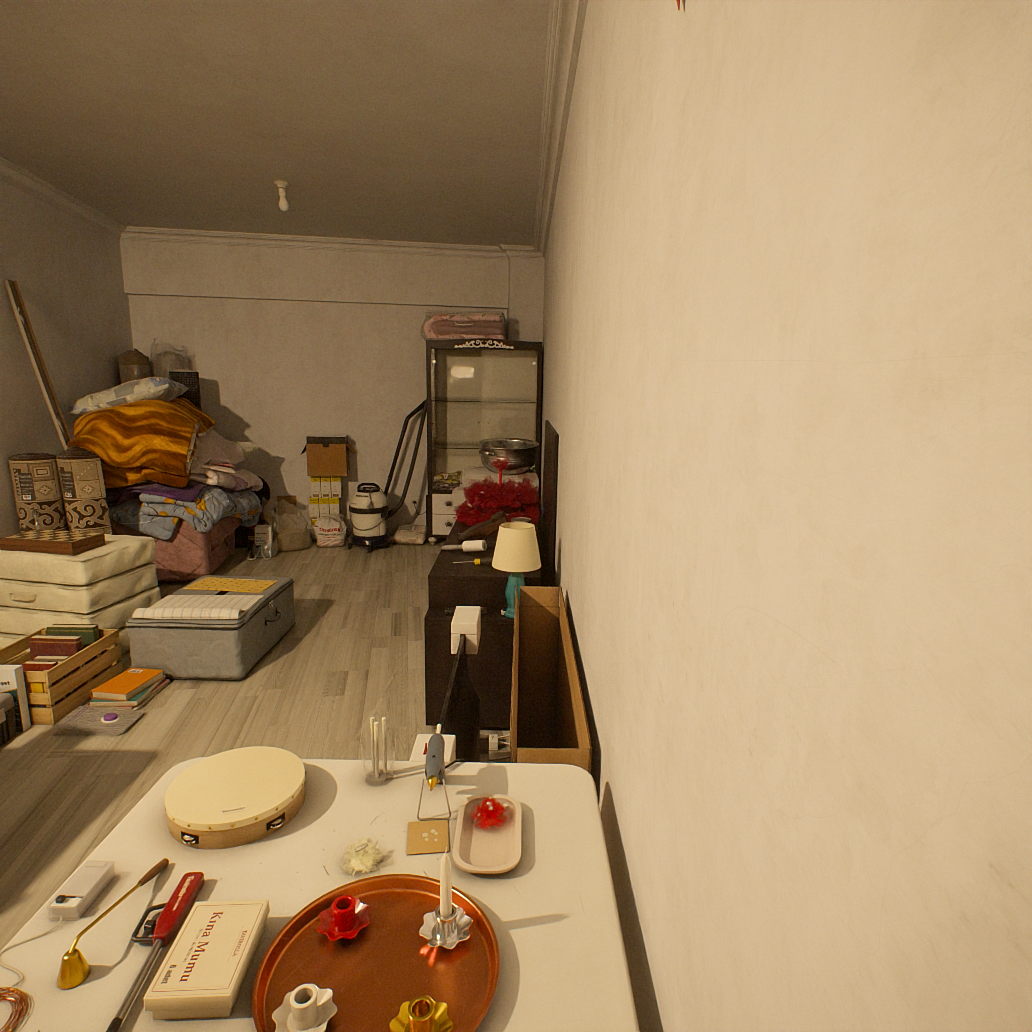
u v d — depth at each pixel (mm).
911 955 267
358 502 5358
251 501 4922
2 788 2234
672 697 688
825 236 356
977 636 232
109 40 2287
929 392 262
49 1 2056
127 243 5172
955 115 249
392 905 829
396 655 3386
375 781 1089
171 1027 669
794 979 377
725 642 515
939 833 251
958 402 244
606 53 1386
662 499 754
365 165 3550
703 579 580
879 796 293
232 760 1069
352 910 784
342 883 866
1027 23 214
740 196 498
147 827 968
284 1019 672
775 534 418
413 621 3875
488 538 3128
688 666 625
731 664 499
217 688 2987
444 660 2570
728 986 492
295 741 2558
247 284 5378
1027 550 210
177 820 928
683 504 656
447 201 4219
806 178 381
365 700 2899
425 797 1049
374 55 2359
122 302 5193
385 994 708
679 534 670
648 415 848
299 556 5277
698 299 614
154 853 915
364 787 1072
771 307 432
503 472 3889
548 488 3399
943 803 249
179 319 5403
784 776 397
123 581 3298
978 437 233
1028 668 209
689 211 654
